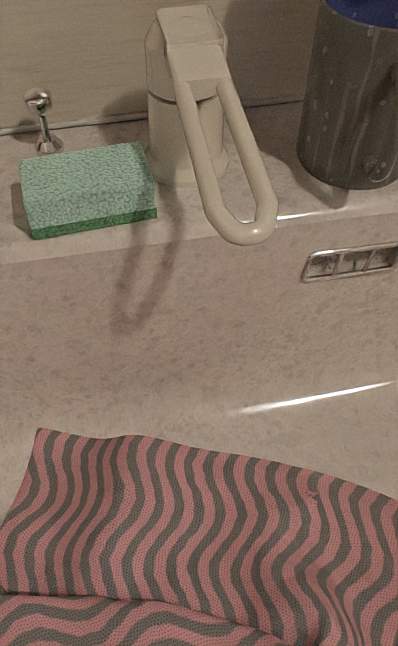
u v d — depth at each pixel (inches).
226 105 9.96
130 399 16.74
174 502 15.23
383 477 15.88
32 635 12.80
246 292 14.28
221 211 8.55
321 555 14.58
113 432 16.86
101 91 14.44
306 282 14.27
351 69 10.85
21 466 16.44
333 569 14.40
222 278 13.73
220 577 14.25
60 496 15.77
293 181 13.31
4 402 15.99
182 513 15.19
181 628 12.79
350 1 12.06
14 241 12.23
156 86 11.66
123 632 12.75
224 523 15.20
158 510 14.94
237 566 14.46
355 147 12.06
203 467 15.98
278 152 14.07
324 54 11.20
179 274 13.38
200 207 12.79
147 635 12.73
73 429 16.78
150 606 13.16
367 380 17.48
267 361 16.66
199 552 14.68
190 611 12.99
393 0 12.08
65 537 14.92
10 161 14.09
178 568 14.20
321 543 14.72
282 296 14.63
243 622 13.26
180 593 13.61
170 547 14.58
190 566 14.30
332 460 16.37
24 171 11.99
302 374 17.24
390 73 10.57
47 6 12.58
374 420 16.97
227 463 16.13
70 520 15.14
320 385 17.43
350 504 15.40
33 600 13.31
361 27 10.19
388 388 17.41
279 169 13.62
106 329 14.44
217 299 14.29
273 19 13.70
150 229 12.44
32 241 12.24
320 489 15.60
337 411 17.24
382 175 11.18
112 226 12.45
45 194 11.48
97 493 15.02
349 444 16.62
